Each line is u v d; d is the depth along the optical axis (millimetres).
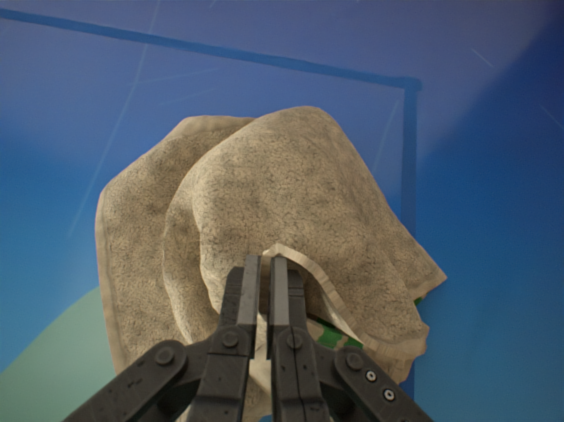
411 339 146
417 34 332
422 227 252
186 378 87
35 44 292
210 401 75
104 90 279
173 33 309
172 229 197
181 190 194
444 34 335
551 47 339
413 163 273
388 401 83
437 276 219
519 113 302
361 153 273
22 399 192
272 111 283
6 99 269
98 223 227
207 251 140
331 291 125
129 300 213
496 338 224
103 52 294
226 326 97
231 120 236
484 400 209
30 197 239
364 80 304
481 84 312
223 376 84
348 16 335
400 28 334
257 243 144
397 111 293
